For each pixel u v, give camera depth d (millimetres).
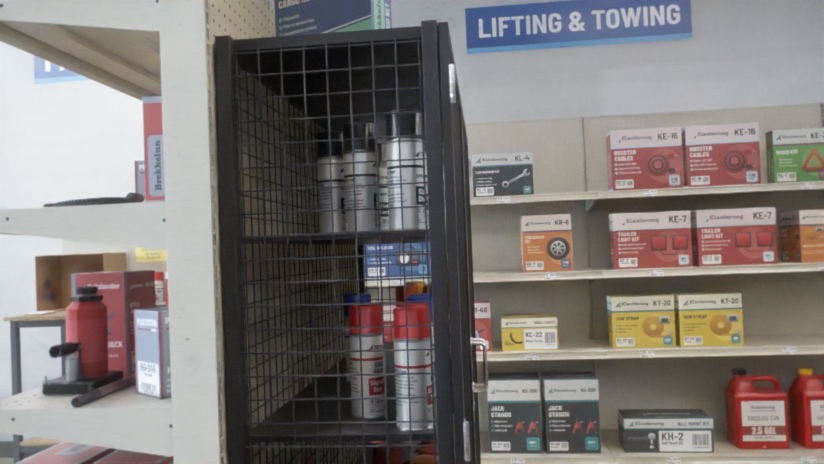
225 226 1120
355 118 1769
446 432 1076
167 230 1086
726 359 3609
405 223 1128
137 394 1216
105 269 3787
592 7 3774
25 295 4111
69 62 1456
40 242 4106
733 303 3255
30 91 4127
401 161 1131
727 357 3609
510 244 3738
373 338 1225
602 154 3693
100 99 4079
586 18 3777
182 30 1088
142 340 1199
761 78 3680
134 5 1117
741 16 3696
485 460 3252
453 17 3862
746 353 3197
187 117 1085
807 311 3570
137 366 1214
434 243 1083
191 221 1082
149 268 4003
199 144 1083
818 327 3563
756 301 3666
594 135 3699
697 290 3630
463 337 1337
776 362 3582
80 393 1235
